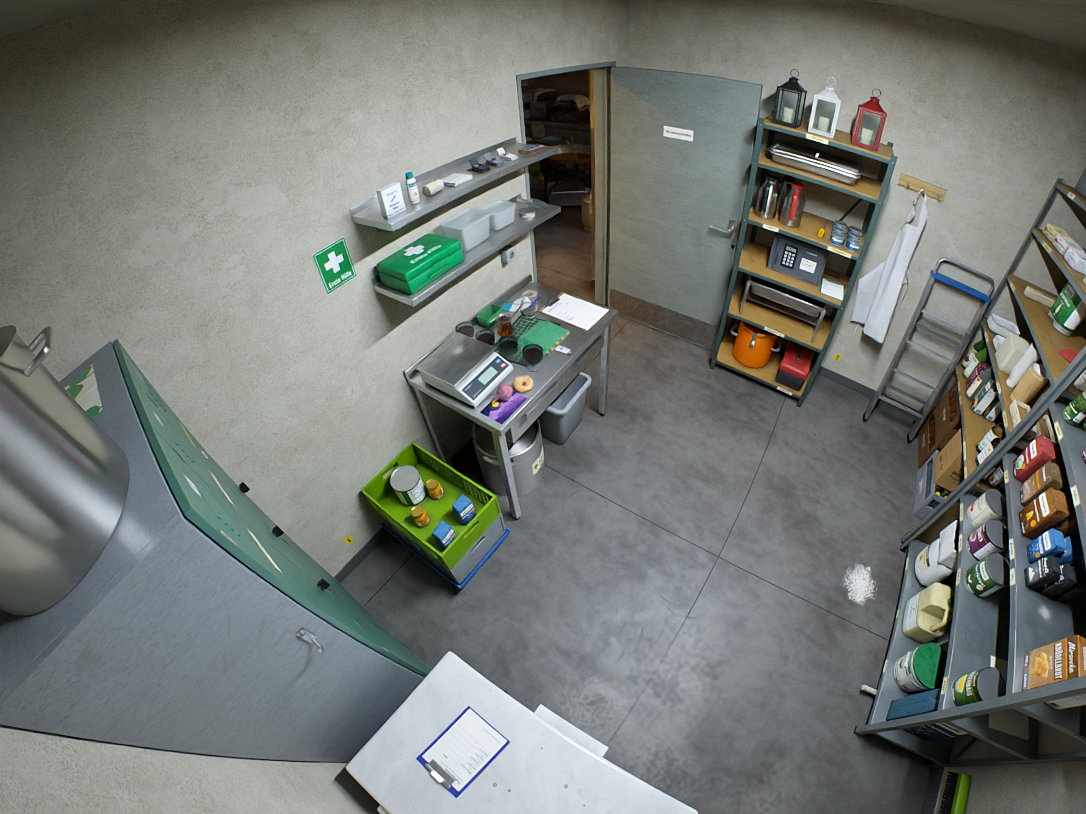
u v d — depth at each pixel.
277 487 1.663
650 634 1.966
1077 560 0.869
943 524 1.836
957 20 1.172
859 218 2.206
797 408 2.884
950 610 1.420
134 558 0.455
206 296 1.135
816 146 2.103
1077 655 0.616
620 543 2.329
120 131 0.712
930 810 1.069
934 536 1.937
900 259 2.105
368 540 2.318
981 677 0.934
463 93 1.598
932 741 1.233
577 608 2.095
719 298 2.993
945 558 1.578
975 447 1.710
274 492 1.657
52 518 0.380
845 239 2.141
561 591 2.165
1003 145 1.373
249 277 1.241
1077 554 0.846
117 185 0.768
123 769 0.418
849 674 1.648
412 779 0.944
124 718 0.455
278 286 1.349
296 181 1.228
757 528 2.300
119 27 0.582
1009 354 1.536
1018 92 1.179
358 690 1.085
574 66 2.045
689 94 2.150
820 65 1.767
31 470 0.355
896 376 2.644
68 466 0.416
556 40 1.844
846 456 2.560
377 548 2.379
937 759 1.172
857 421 2.751
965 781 0.976
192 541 0.525
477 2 1.385
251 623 0.672
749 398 2.983
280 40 0.929
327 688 0.950
